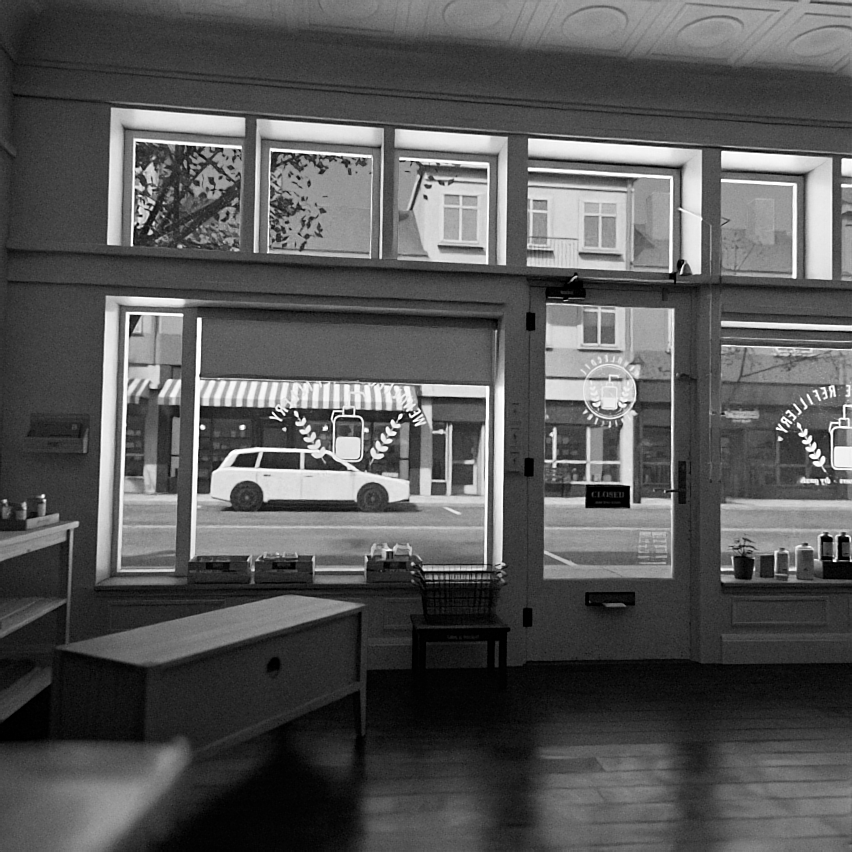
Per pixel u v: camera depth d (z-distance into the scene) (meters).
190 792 2.559
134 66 4.006
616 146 4.389
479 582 4.133
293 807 2.458
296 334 4.331
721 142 4.411
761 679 4.009
